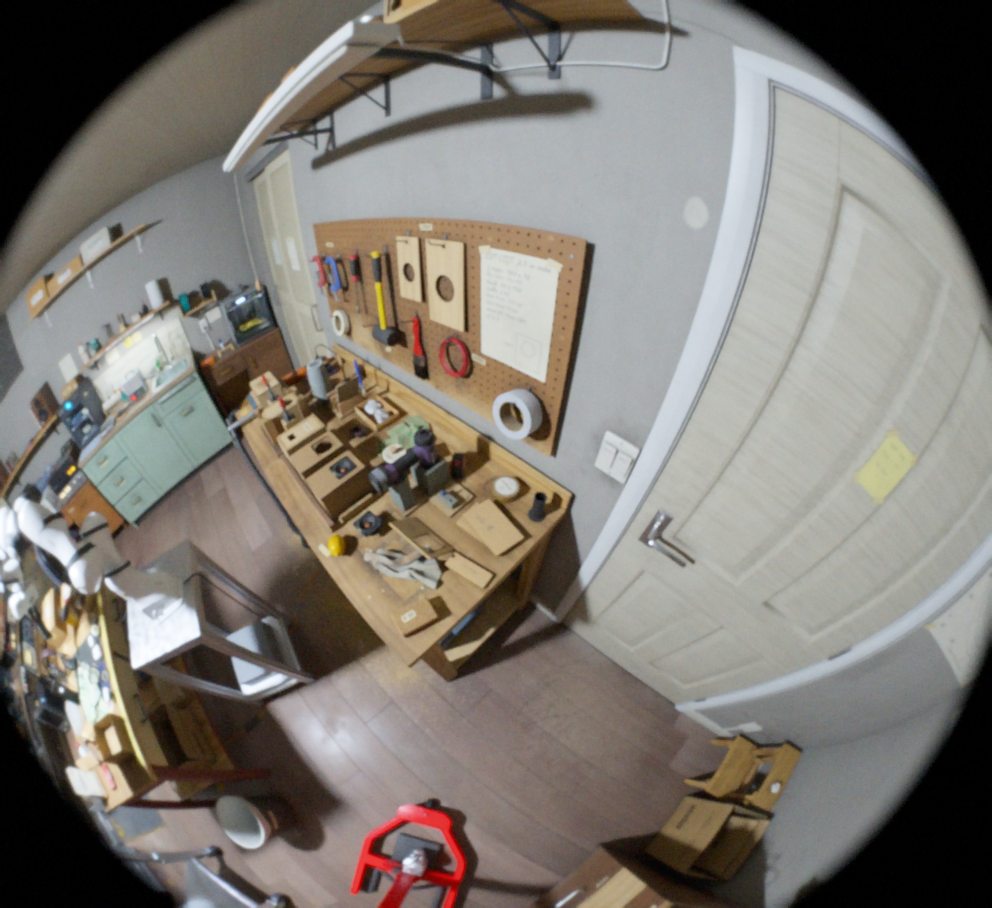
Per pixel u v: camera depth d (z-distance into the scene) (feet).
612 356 2.005
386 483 2.739
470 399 3.265
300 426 3.411
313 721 3.879
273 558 5.792
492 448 3.469
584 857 2.398
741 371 1.423
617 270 1.613
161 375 5.675
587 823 2.855
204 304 5.805
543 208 1.637
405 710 4.189
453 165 1.763
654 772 3.301
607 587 3.598
